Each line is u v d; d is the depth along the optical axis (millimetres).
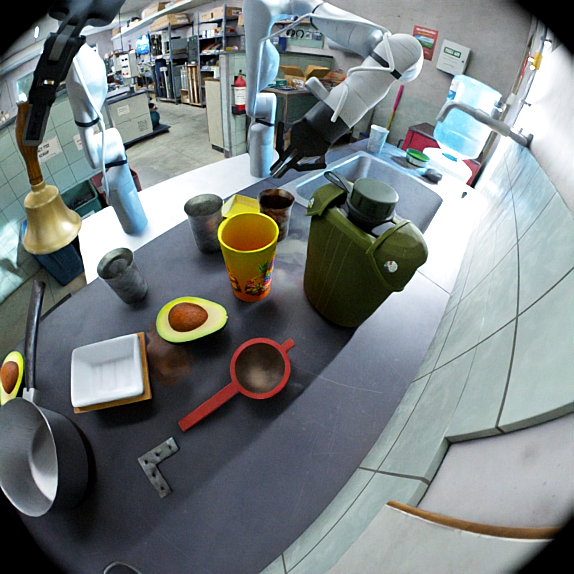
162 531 181
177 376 309
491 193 540
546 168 221
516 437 90
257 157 841
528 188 256
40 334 304
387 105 2345
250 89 579
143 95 2269
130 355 293
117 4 79
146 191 827
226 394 280
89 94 289
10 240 1026
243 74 1680
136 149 2594
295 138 391
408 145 1332
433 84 1819
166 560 155
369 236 241
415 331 383
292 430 282
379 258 232
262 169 884
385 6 1426
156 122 2871
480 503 77
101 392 255
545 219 172
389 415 299
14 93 3002
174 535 181
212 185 863
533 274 161
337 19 254
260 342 307
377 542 74
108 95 1952
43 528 114
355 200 234
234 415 287
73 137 1075
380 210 225
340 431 284
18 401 170
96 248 636
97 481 200
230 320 369
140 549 156
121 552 144
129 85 2144
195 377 311
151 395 274
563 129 169
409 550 55
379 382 328
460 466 120
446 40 1304
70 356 296
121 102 2111
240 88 1753
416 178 736
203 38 2631
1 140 631
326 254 294
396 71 271
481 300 263
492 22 857
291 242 481
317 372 332
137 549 155
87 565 106
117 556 138
